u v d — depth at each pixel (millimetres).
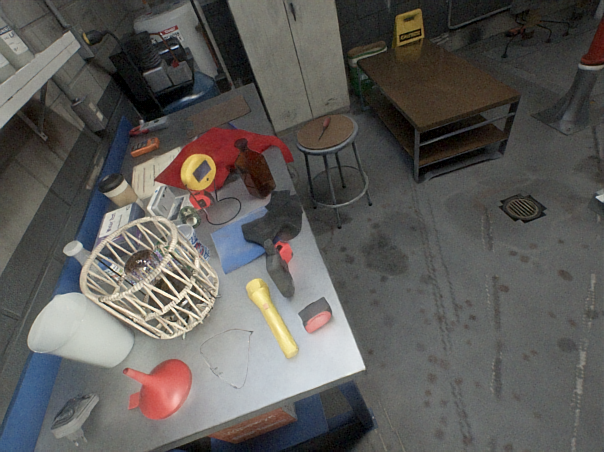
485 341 1330
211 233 890
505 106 2362
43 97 894
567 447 1053
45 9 1246
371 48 2910
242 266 784
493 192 1849
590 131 1976
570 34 2814
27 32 1083
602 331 1247
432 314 1463
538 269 1477
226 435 1020
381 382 1327
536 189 1785
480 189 1889
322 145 1565
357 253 1804
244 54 2694
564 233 1564
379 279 1656
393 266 1686
